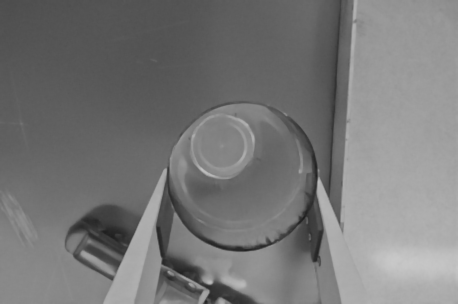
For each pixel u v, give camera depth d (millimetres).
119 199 388
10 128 376
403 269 1214
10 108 374
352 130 1174
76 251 349
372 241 1200
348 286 126
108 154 384
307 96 397
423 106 1187
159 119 386
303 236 405
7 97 374
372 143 1181
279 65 393
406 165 1194
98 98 380
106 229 389
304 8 391
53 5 372
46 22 372
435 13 1173
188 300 351
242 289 404
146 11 379
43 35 373
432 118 1192
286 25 391
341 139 382
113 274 347
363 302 121
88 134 382
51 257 386
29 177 380
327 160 403
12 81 373
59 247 386
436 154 1200
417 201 1204
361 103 1171
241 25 387
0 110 374
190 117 389
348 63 372
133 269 131
